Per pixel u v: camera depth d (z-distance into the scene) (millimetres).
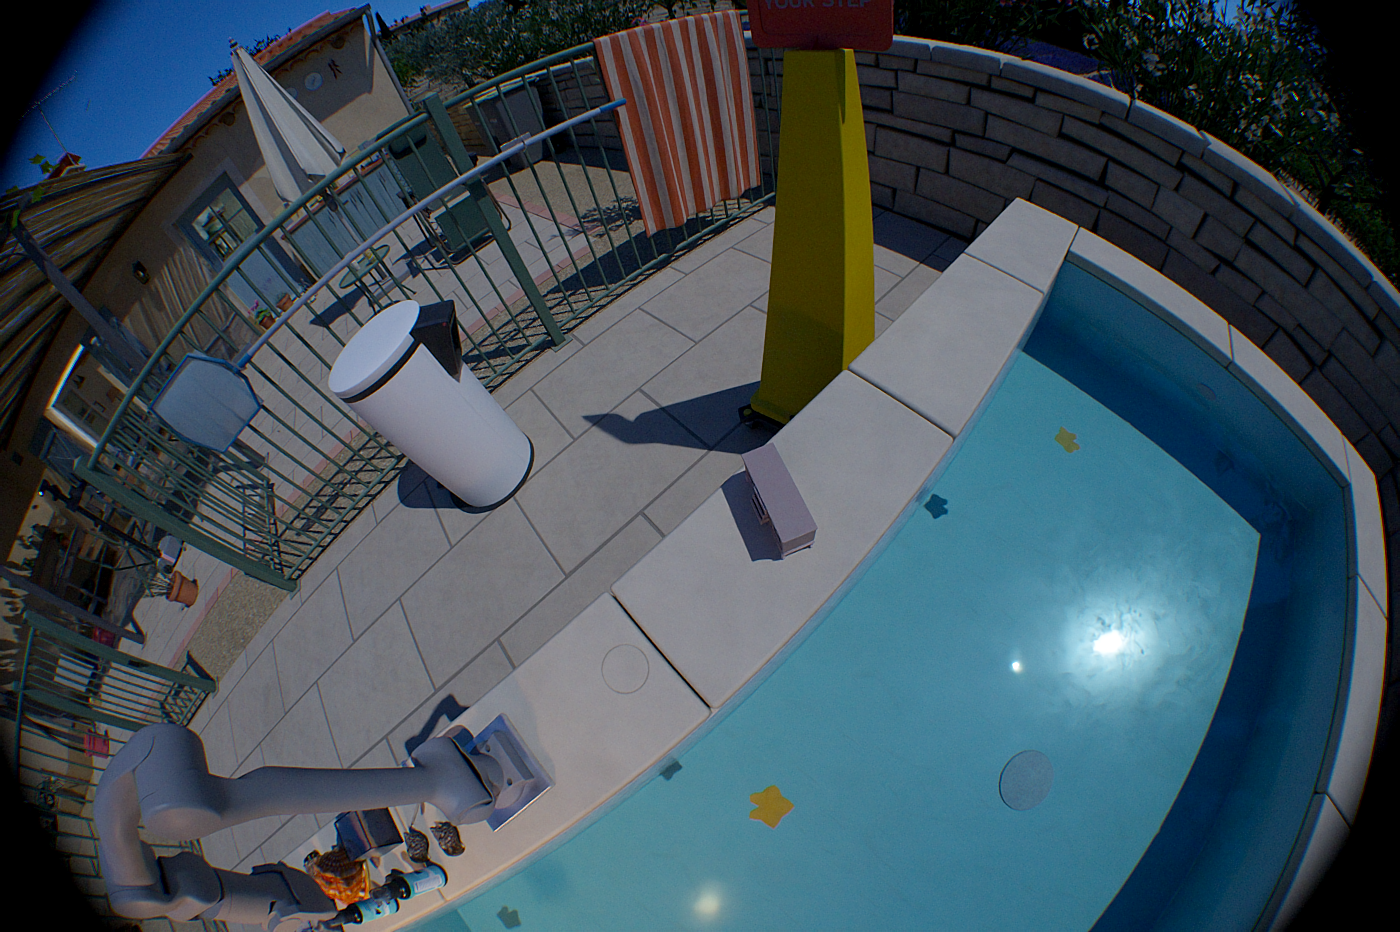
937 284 849
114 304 1749
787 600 564
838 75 472
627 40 1077
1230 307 747
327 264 3625
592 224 2440
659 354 1629
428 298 2458
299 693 1091
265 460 1992
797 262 803
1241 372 538
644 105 1297
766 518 592
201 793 98
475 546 1318
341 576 1360
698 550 629
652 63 1207
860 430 685
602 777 470
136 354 1000
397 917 332
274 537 1210
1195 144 542
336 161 1918
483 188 1152
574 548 1249
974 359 718
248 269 3256
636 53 1126
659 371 1581
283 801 166
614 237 2275
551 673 563
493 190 3597
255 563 1178
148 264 1974
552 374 1699
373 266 2012
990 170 1356
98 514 1268
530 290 1531
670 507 1264
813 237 735
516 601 1185
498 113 3132
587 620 600
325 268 3632
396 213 3914
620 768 475
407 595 1260
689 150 1571
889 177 1811
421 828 434
